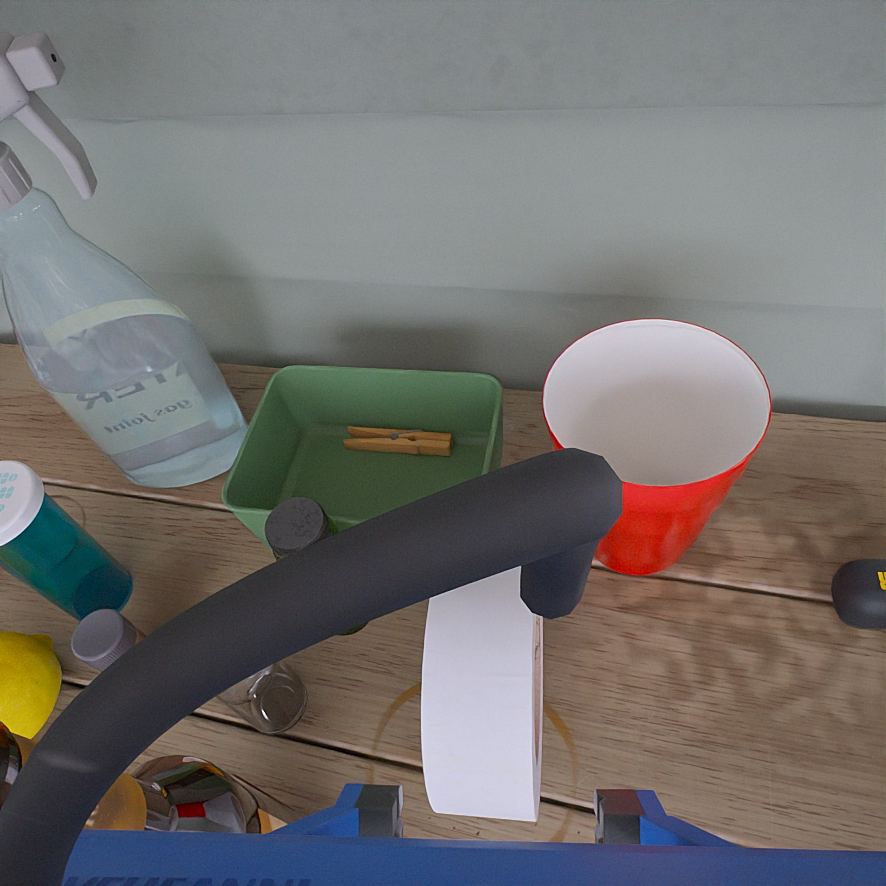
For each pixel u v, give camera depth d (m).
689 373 0.362
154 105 0.401
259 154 0.418
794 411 0.470
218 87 0.382
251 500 0.434
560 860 0.127
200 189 0.449
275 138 0.407
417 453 0.469
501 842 0.135
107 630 0.363
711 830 0.324
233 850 0.133
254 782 0.369
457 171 0.393
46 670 0.387
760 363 0.449
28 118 0.304
